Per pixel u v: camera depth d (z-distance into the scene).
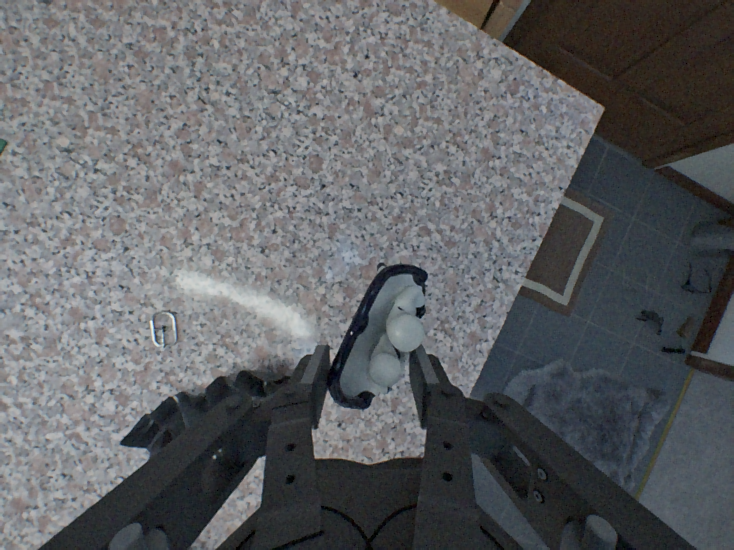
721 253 1.296
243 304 0.396
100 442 0.382
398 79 0.408
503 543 0.053
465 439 0.071
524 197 0.438
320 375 0.115
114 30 0.364
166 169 0.378
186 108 0.378
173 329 0.381
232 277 0.393
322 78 0.396
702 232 1.340
